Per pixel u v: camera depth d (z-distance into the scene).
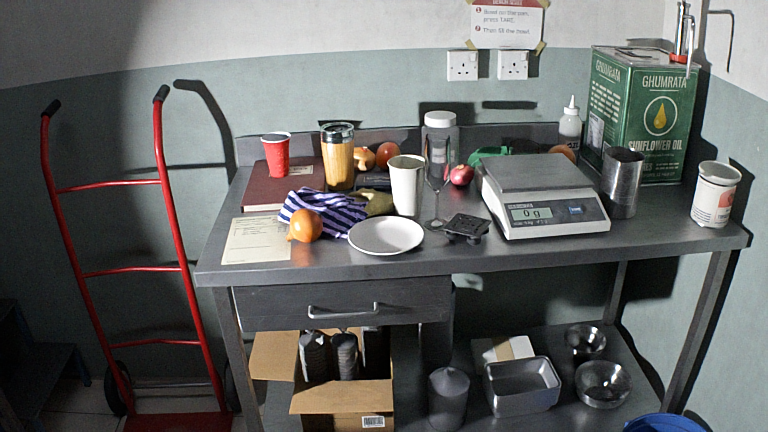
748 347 1.198
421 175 1.243
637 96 1.304
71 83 1.492
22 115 1.519
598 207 1.221
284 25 1.474
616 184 1.234
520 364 1.649
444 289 1.179
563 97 1.619
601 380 1.682
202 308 1.891
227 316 1.203
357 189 1.440
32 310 1.859
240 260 1.156
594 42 1.543
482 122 1.643
